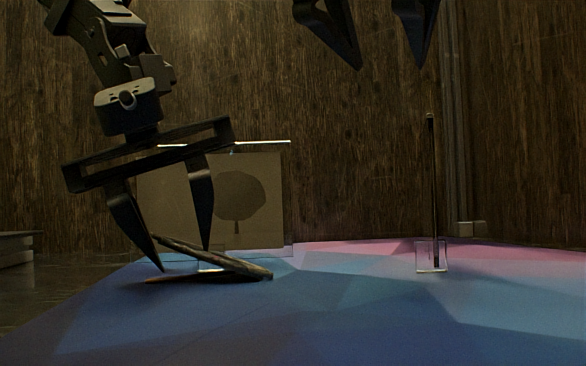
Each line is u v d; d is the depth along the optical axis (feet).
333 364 0.897
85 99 3.991
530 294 1.449
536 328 1.066
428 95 4.229
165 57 4.052
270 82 4.119
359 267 2.283
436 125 4.228
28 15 3.965
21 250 3.212
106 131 1.624
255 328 1.194
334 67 4.167
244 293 1.699
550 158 3.033
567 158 2.875
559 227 2.969
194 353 0.997
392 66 4.208
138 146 1.947
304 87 4.142
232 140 1.945
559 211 2.965
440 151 4.226
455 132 4.163
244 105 4.097
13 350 1.036
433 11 1.686
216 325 1.238
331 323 1.215
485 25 3.718
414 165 4.204
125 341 1.103
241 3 4.114
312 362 0.913
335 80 4.165
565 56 2.847
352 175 4.158
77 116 3.983
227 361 0.937
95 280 2.245
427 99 4.227
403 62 4.217
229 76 4.092
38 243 3.934
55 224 3.949
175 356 0.979
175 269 2.471
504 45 3.480
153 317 1.353
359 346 1.005
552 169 3.018
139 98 1.608
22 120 3.944
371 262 2.459
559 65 2.905
